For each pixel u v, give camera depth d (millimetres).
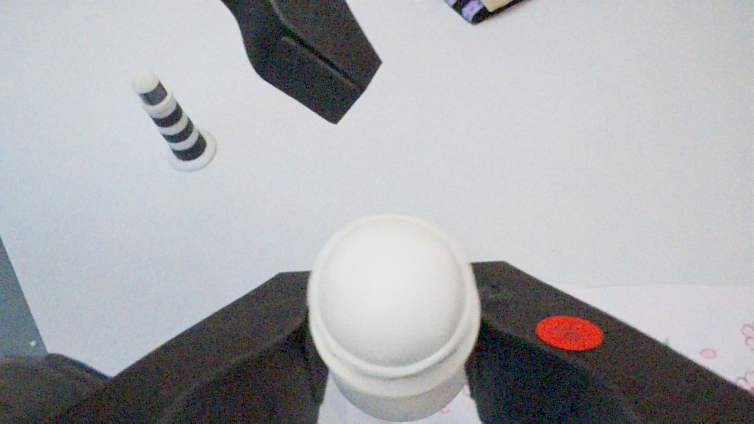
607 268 367
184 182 413
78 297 372
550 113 430
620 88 439
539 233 381
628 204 389
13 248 392
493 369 75
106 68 473
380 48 470
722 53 454
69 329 361
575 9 484
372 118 434
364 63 99
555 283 359
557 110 431
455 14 486
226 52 475
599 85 442
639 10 481
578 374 62
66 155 430
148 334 358
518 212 390
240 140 430
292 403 78
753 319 338
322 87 102
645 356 62
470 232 384
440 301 51
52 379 62
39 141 438
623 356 63
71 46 488
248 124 437
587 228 382
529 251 375
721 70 445
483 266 92
